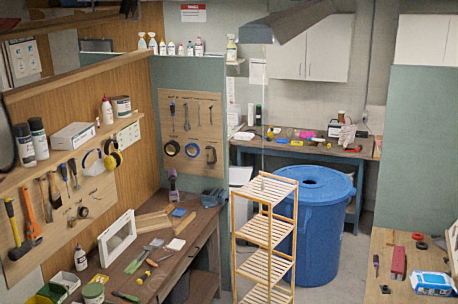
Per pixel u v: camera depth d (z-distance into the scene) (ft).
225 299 11.752
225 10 15.114
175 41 16.203
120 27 16.818
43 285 7.784
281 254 11.176
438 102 8.412
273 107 15.746
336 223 11.487
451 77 8.178
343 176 12.180
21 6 16.752
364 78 14.265
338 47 13.246
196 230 9.553
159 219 9.683
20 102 6.858
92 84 8.474
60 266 8.159
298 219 11.255
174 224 9.805
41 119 6.724
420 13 12.482
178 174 11.222
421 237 9.188
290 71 14.035
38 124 6.685
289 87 15.271
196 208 10.451
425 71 8.301
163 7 15.894
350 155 13.288
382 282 7.997
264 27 3.935
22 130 6.405
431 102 8.457
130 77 9.688
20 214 7.049
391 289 7.816
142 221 9.547
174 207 10.526
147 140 10.679
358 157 13.221
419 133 8.741
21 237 7.121
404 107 8.667
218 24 15.381
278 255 12.291
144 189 10.796
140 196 10.649
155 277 8.104
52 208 7.732
